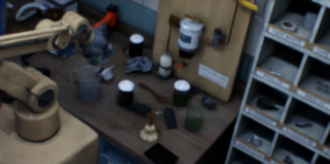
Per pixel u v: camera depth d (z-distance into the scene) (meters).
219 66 2.322
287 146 2.311
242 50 2.213
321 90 1.979
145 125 2.226
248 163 2.486
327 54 1.773
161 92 2.419
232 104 2.406
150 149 2.082
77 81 2.403
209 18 2.216
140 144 2.131
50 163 1.589
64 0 2.680
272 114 2.155
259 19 2.228
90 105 2.290
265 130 2.380
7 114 1.731
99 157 2.350
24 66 2.461
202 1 2.192
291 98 1.968
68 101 2.295
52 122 1.636
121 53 2.636
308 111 2.197
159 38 2.467
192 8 2.246
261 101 2.178
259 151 2.218
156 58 2.552
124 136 2.158
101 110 2.271
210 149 2.204
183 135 2.202
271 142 2.320
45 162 1.592
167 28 2.400
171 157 2.058
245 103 2.137
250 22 2.265
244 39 2.162
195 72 2.435
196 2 2.215
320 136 2.077
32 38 1.424
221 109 2.368
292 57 2.141
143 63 2.575
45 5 2.699
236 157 2.507
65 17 1.578
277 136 2.112
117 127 2.196
